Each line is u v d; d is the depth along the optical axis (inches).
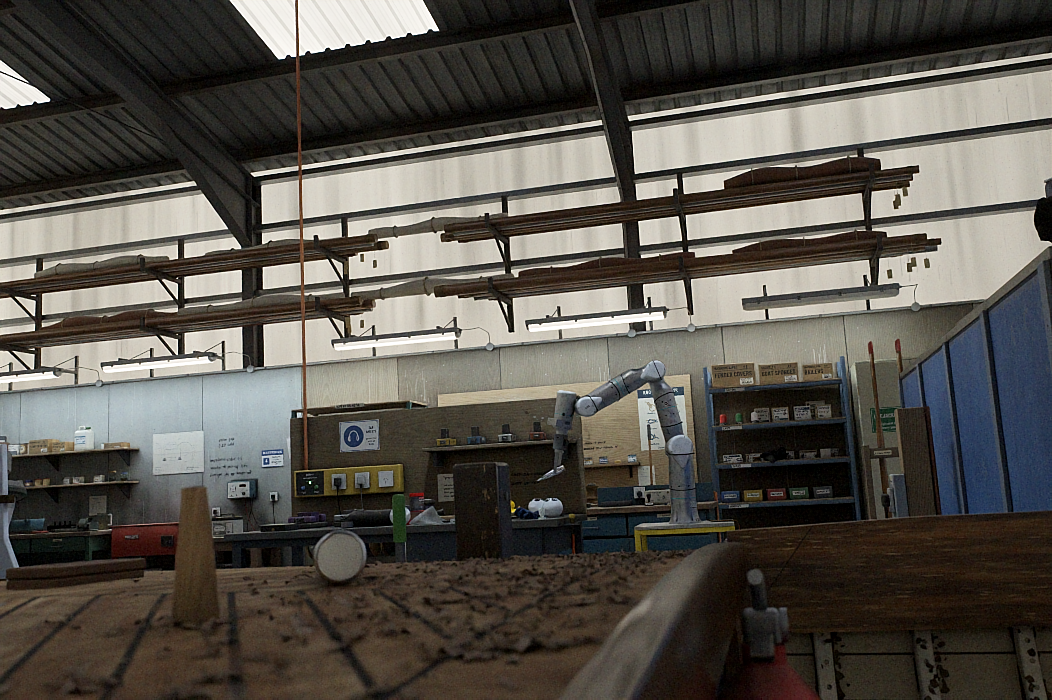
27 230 435.39
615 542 239.84
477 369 361.94
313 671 17.26
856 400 313.89
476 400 359.62
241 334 400.57
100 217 425.96
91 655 20.18
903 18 315.24
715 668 25.89
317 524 199.29
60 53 333.01
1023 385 93.23
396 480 206.77
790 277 345.55
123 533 367.62
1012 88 334.16
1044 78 331.96
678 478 183.13
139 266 383.96
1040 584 50.68
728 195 326.80
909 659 57.42
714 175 357.04
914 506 131.76
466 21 316.13
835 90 343.63
